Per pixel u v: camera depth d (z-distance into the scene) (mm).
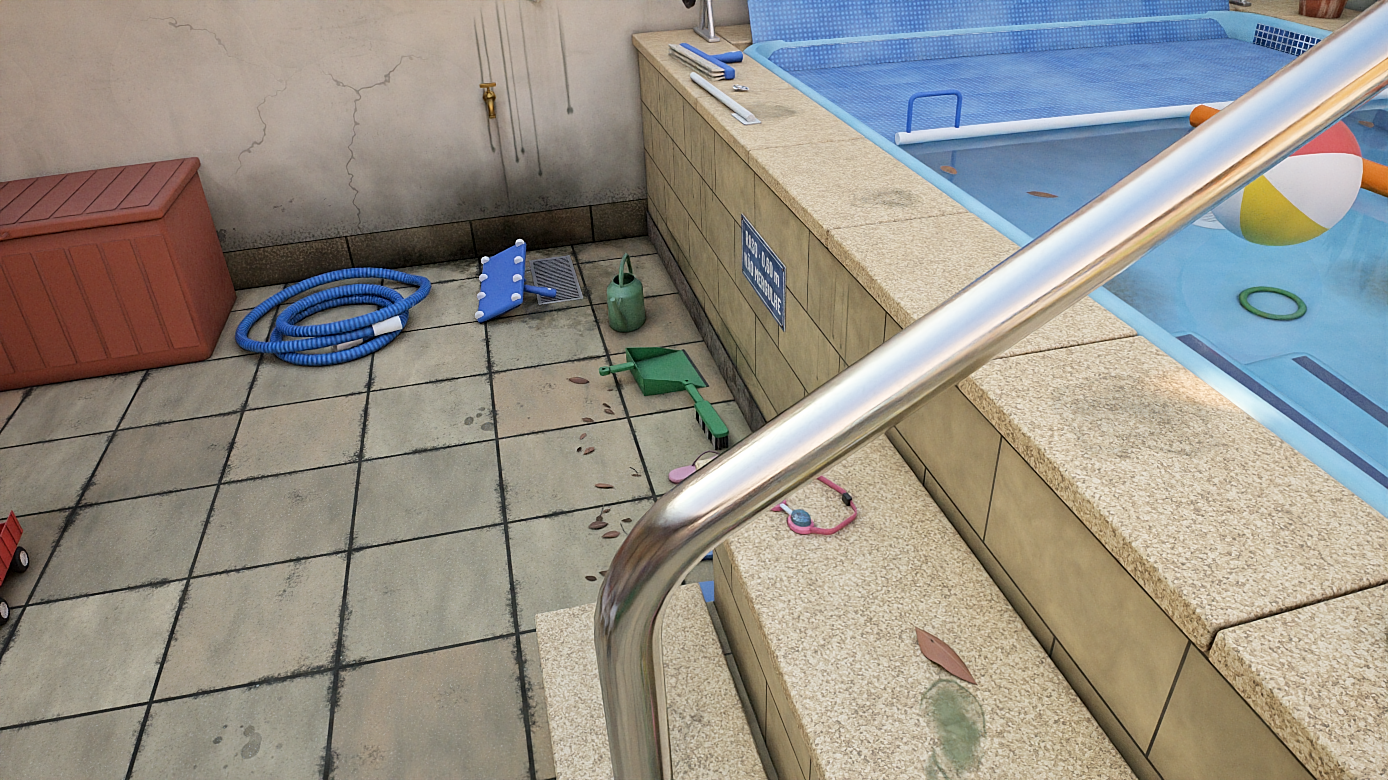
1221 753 851
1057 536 1087
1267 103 422
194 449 2521
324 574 2072
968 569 1263
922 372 440
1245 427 1075
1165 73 2979
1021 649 1136
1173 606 864
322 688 1788
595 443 2484
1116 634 996
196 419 2655
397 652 1865
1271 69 3013
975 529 1297
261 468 2434
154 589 2041
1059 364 1215
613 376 2783
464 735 1686
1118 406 1124
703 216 2704
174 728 1708
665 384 2676
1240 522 931
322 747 1668
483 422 2591
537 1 3151
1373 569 862
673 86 2739
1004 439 1178
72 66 2912
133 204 2691
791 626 1186
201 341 2932
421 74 3204
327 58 3102
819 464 452
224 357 2976
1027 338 1277
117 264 2733
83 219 2631
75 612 1981
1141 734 975
